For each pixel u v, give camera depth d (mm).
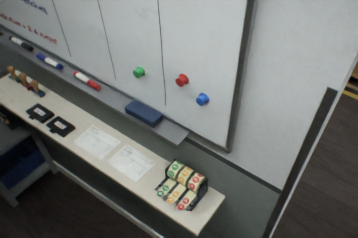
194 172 1098
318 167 2353
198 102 828
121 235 1933
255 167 929
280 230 2020
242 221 1186
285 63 649
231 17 635
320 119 686
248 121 821
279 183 914
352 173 2338
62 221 1965
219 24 662
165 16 732
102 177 1791
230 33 660
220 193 1140
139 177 1159
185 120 952
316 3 540
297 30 590
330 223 2073
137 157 1214
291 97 695
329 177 2302
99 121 1318
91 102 1265
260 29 632
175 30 742
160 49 814
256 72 706
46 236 1900
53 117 1316
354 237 2023
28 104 1353
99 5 839
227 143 900
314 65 615
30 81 1443
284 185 904
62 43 1071
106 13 843
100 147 1233
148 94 975
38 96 1386
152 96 970
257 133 831
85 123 1306
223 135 894
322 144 2497
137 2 754
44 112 1308
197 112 894
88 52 1015
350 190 2243
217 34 681
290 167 843
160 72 873
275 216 1033
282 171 872
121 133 1285
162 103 963
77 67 1110
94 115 1326
